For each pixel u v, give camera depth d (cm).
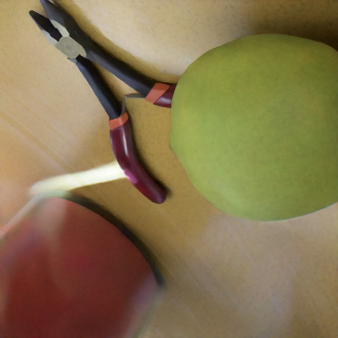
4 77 37.7
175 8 27.2
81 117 35.5
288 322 35.0
